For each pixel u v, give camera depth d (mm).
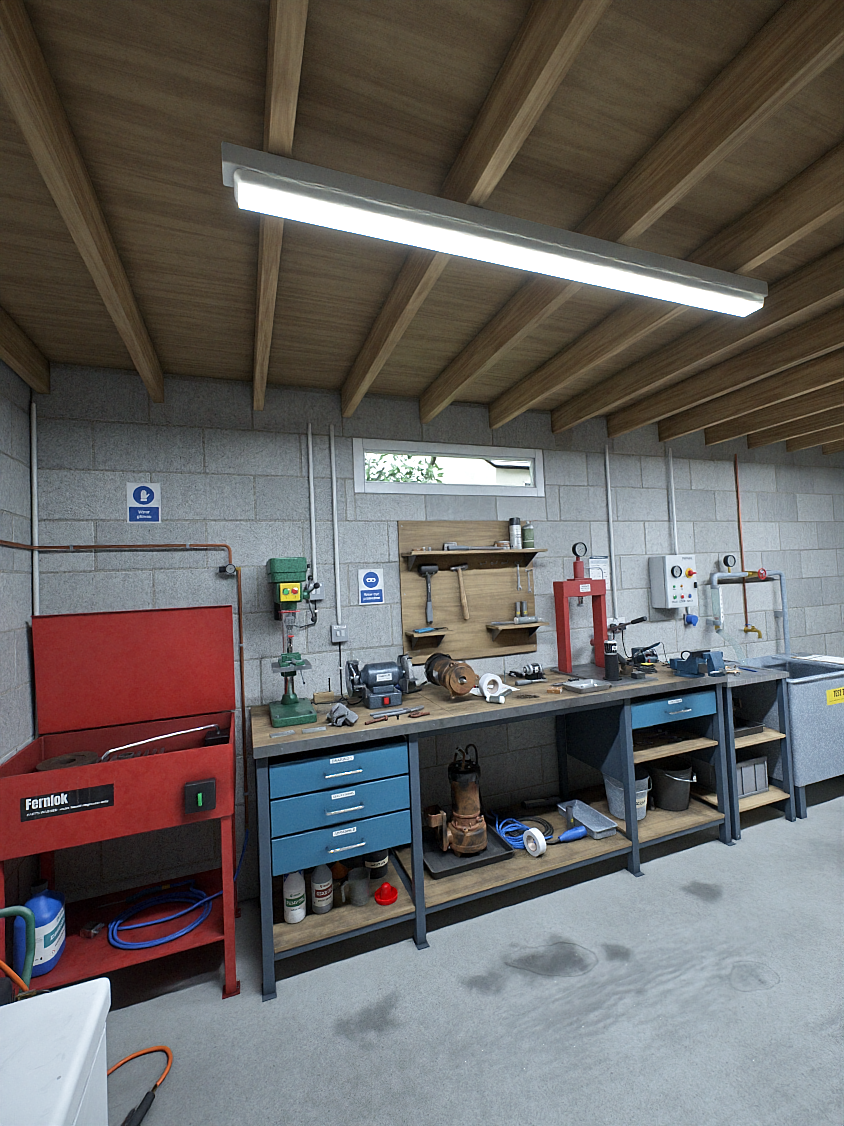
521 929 1984
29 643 1967
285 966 1846
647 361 2263
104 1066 750
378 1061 1465
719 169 1221
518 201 1297
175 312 1746
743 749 2896
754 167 1220
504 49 921
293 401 2432
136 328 1655
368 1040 1534
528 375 2424
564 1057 1453
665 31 902
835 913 1997
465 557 2707
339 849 1797
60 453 2073
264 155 953
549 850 2270
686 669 2533
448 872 2102
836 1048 1444
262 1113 1335
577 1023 1560
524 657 2831
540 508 2922
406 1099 1355
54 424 2071
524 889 2235
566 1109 1312
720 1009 1587
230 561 2258
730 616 3442
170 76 943
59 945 1651
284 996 1711
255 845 2272
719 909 2050
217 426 2300
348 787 1857
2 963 1197
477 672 2721
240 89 973
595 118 1069
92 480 2110
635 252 1285
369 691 2240
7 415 1840
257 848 2218
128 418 2170
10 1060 646
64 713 1987
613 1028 1538
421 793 2570
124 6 827
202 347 2008
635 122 1083
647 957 1813
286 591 2002
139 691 2079
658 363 2204
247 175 934
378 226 1059
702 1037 1496
